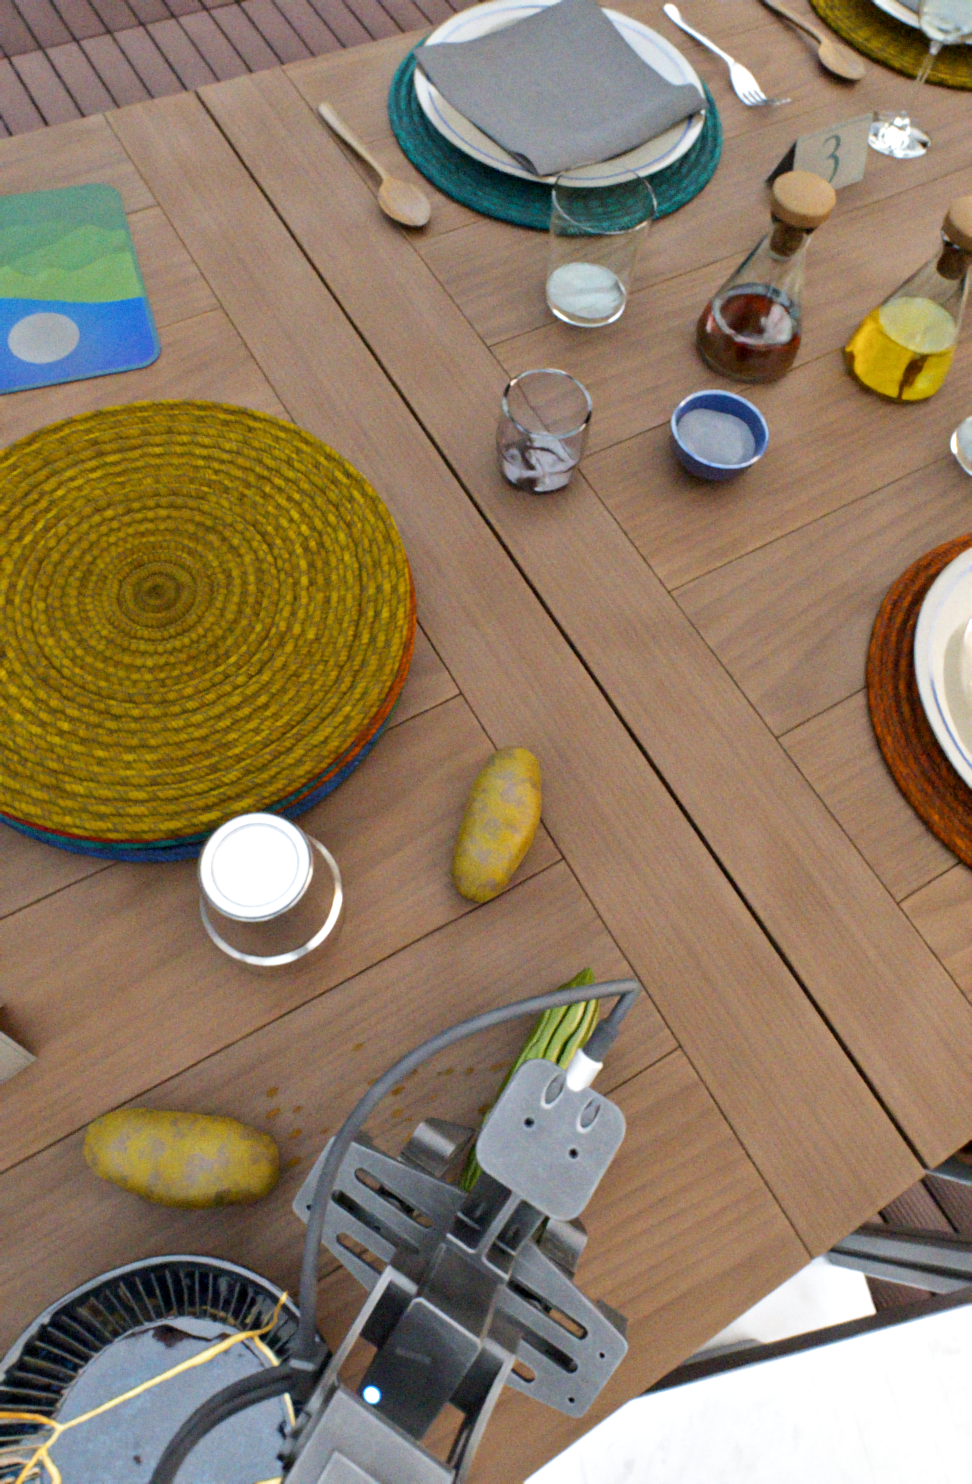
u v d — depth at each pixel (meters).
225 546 0.610
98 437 0.636
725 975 0.574
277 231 0.800
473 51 0.879
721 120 0.912
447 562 0.679
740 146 0.899
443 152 0.847
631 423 0.746
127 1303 0.458
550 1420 0.474
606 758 0.627
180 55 2.048
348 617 0.595
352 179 0.834
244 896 0.479
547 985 0.563
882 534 0.723
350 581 0.606
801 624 0.683
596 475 0.722
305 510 0.626
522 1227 0.364
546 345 0.773
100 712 0.558
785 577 0.698
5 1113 0.510
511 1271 0.392
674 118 0.855
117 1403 0.454
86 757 0.544
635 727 0.638
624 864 0.598
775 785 0.629
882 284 0.837
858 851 0.616
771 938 0.589
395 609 0.602
